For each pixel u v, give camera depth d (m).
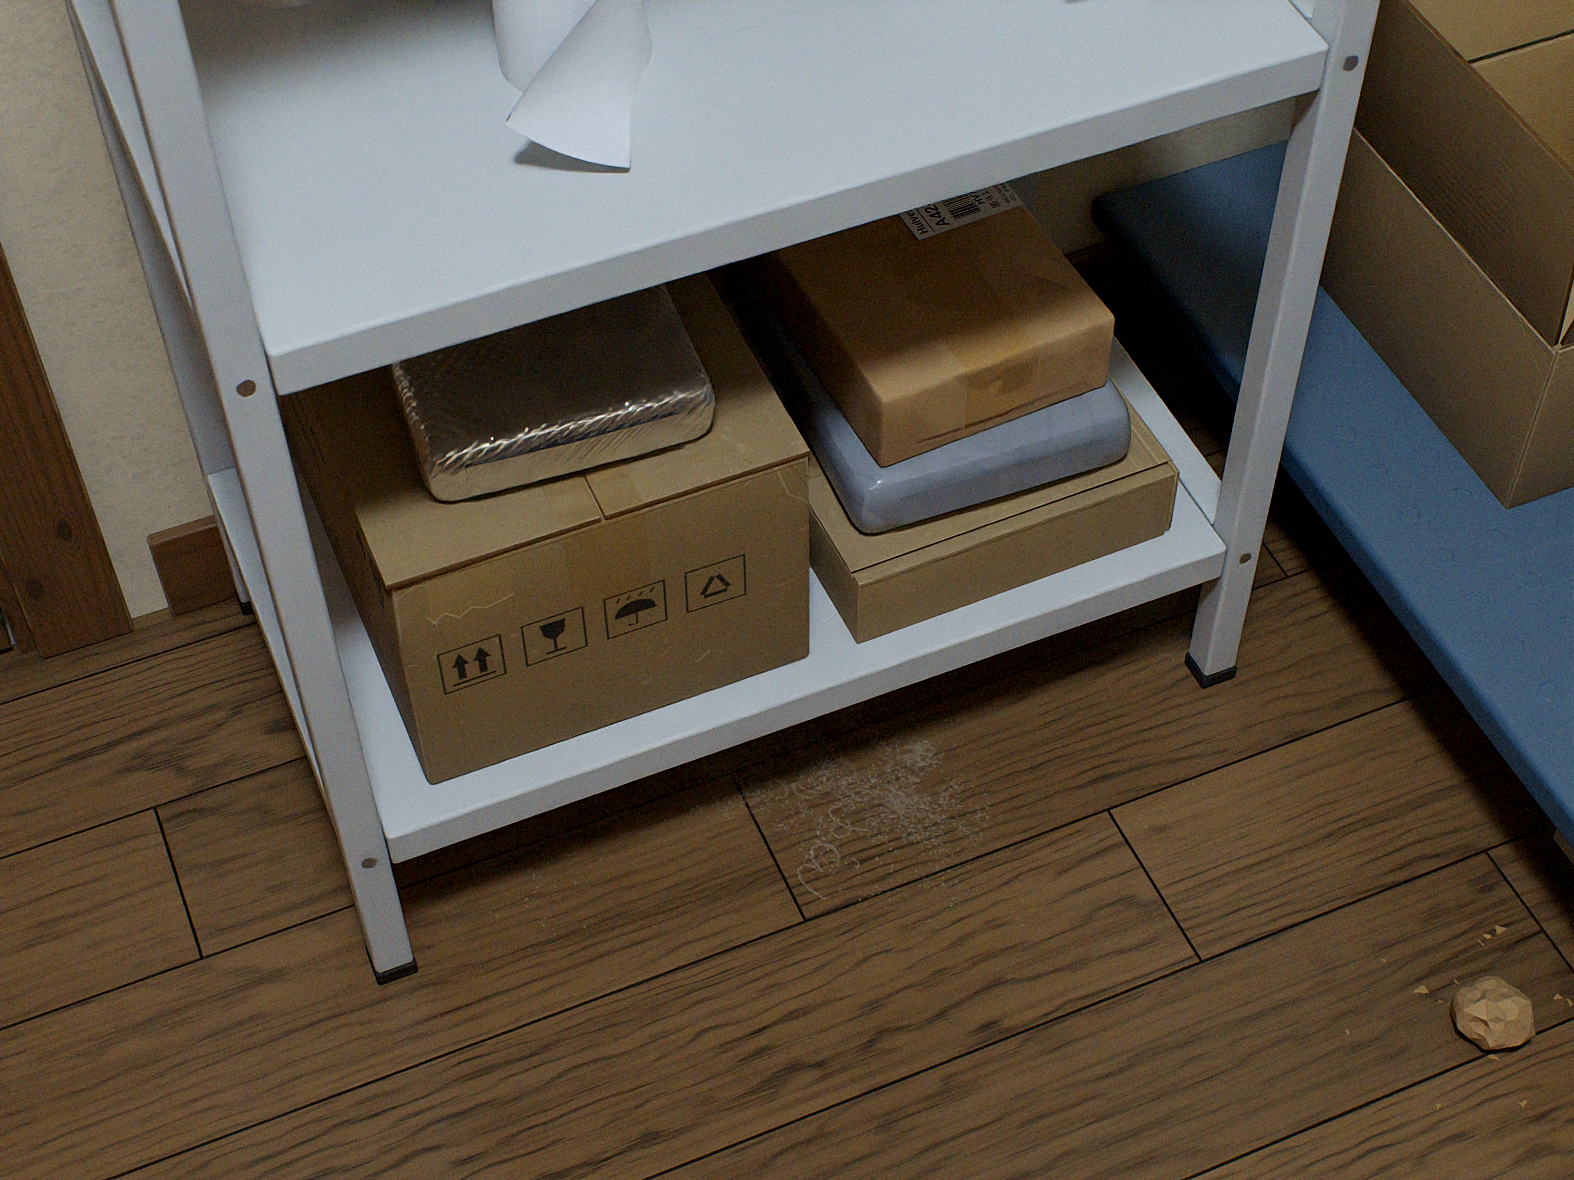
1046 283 1.474
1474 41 1.638
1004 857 1.590
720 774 1.635
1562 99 1.716
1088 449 1.494
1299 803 1.616
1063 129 1.218
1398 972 1.533
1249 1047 1.500
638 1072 1.492
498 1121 1.472
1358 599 1.727
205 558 1.694
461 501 1.337
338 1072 1.494
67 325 1.513
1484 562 1.559
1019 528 1.495
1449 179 1.521
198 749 1.651
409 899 1.573
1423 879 1.577
